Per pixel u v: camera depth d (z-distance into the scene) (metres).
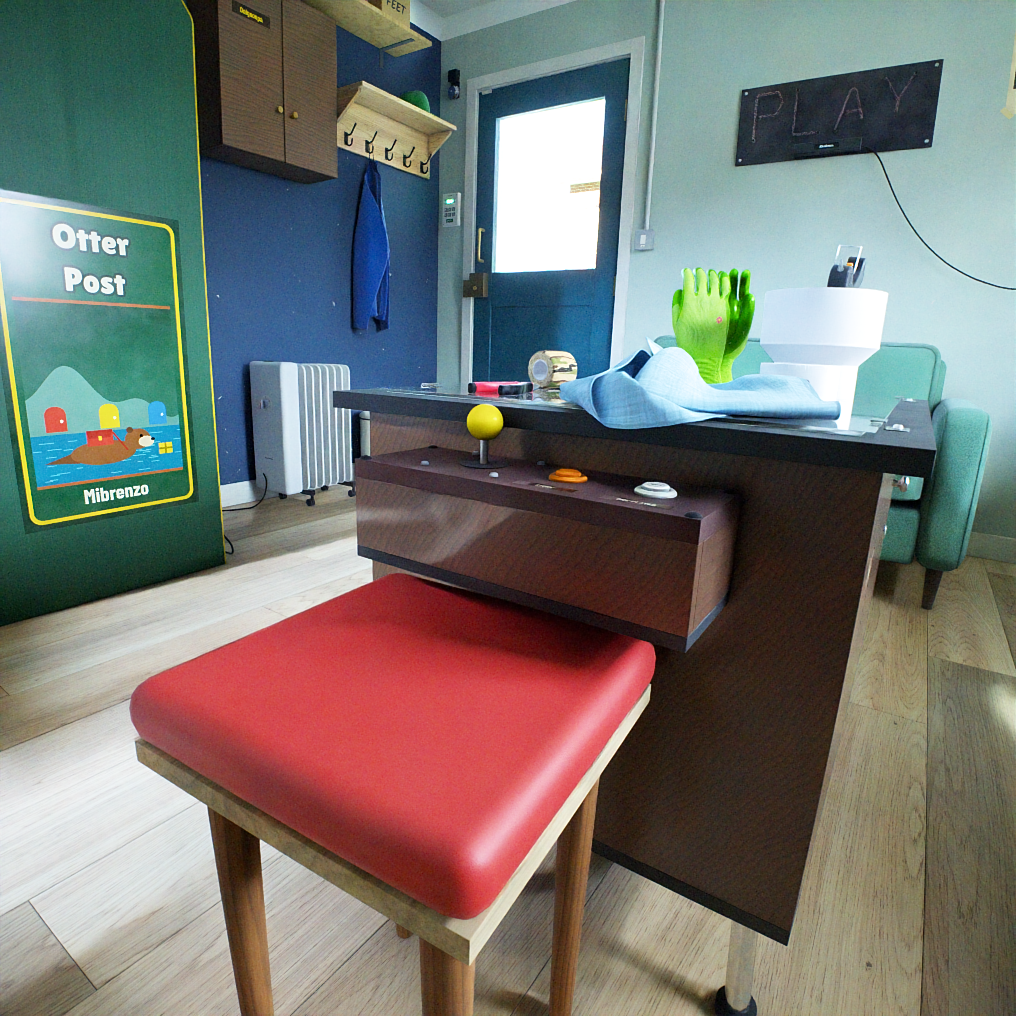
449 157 3.337
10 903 0.735
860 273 1.039
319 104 2.467
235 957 0.500
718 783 0.570
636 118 2.733
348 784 0.343
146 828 0.874
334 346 3.000
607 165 2.862
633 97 2.722
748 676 0.536
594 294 3.018
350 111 2.816
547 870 0.837
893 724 1.205
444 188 3.392
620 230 2.871
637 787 0.622
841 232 2.388
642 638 0.459
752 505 0.508
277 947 0.707
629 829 0.636
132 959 0.678
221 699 0.418
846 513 0.470
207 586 1.772
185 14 1.568
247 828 0.389
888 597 1.881
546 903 0.785
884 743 1.142
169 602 1.652
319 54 2.424
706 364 1.068
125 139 1.510
